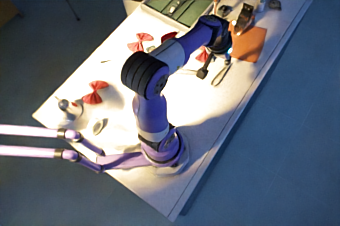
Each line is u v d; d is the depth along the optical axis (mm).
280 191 1508
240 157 1608
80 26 2176
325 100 1739
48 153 501
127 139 807
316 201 1474
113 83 902
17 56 2076
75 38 2122
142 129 488
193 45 449
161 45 411
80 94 890
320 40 1953
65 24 2196
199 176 743
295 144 1623
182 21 997
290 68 1865
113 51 963
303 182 1522
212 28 487
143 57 368
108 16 2206
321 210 1453
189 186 733
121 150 793
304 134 1647
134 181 749
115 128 826
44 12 2273
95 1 2294
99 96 875
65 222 1511
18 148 499
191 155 772
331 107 1715
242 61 906
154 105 429
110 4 2267
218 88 866
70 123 844
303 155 1590
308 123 1677
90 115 853
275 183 1529
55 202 1564
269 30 958
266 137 1654
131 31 1000
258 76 876
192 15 1007
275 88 1803
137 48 950
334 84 1787
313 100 1745
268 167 1572
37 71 2000
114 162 687
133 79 362
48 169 1656
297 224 1430
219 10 986
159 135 509
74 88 903
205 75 627
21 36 2167
